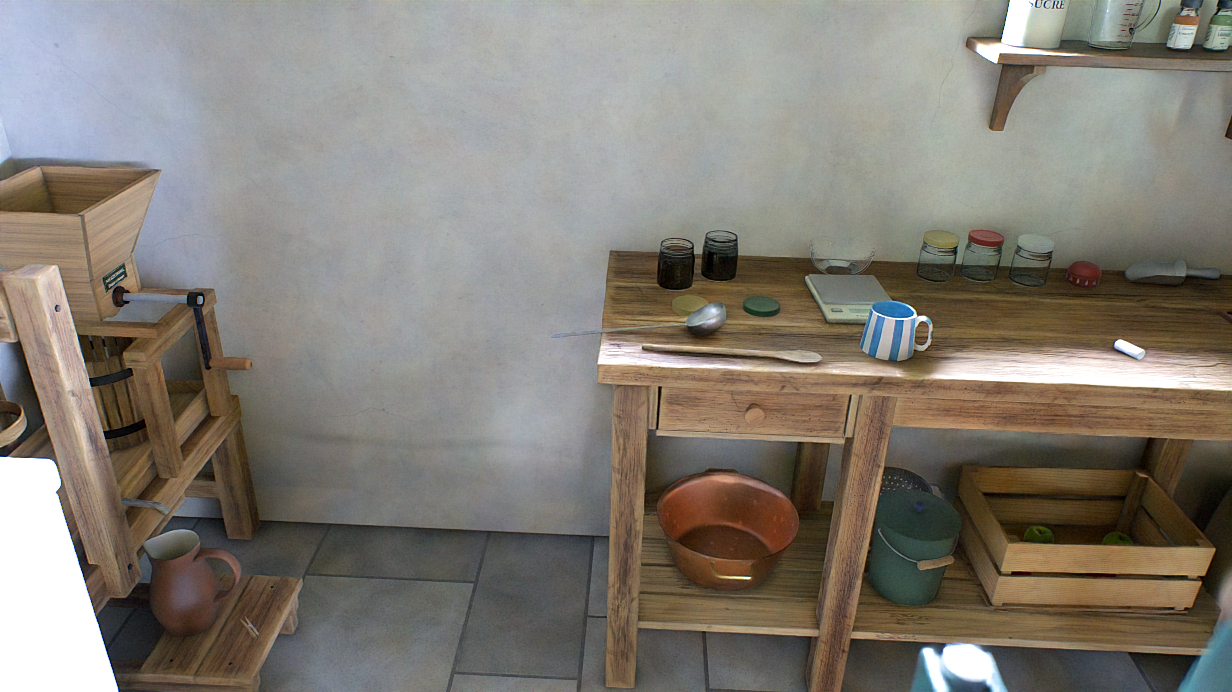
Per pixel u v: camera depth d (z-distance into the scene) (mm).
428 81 2027
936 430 2388
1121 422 1740
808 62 1976
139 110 2083
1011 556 2001
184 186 2162
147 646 2178
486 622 2278
